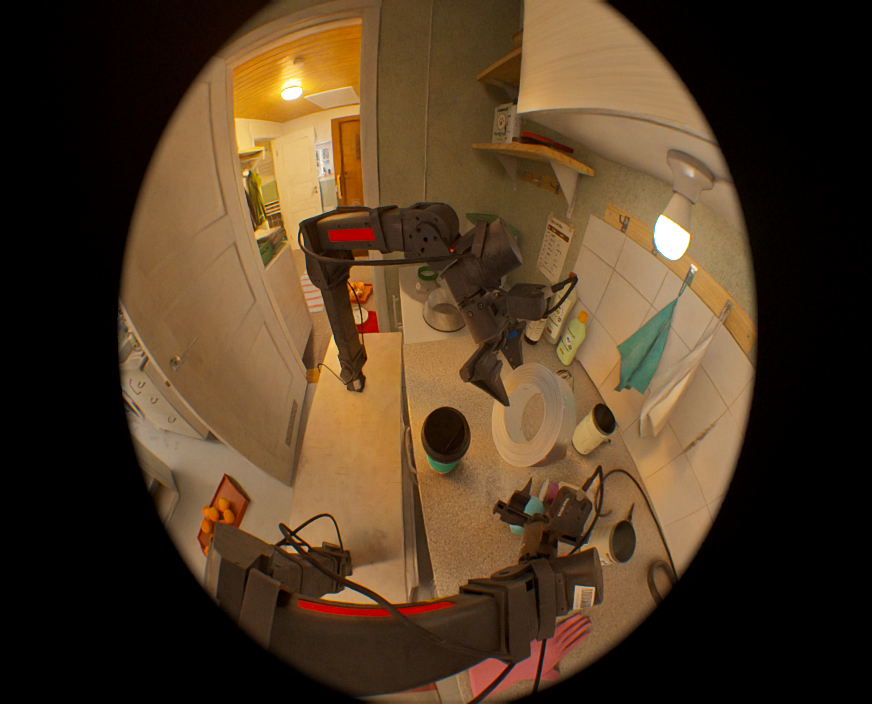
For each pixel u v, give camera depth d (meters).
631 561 0.177
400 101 0.646
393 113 0.674
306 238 0.297
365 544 0.320
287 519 0.783
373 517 0.367
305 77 1.076
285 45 0.506
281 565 0.088
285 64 0.720
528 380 0.276
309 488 0.381
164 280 0.256
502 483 0.365
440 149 0.816
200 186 0.361
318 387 0.591
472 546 0.279
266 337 0.969
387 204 0.923
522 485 0.359
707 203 0.120
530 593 0.100
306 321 1.780
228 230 0.596
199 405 0.399
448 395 0.514
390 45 0.472
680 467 0.200
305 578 0.112
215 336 0.542
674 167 0.109
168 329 0.282
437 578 0.237
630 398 0.393
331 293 0.383
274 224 3.248
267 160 2.476
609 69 0.097
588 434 0.362
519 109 0.297
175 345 0.312
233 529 0.073
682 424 0.221
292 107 1.716
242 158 1.470
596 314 0.521
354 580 0.259
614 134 0.186
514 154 0.656
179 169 0.224
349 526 0.342
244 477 0.853
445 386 0.533
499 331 0.275
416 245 0.254
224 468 0.825
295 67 0.832
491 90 0.661
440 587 0.225
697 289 0.190
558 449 0.212
